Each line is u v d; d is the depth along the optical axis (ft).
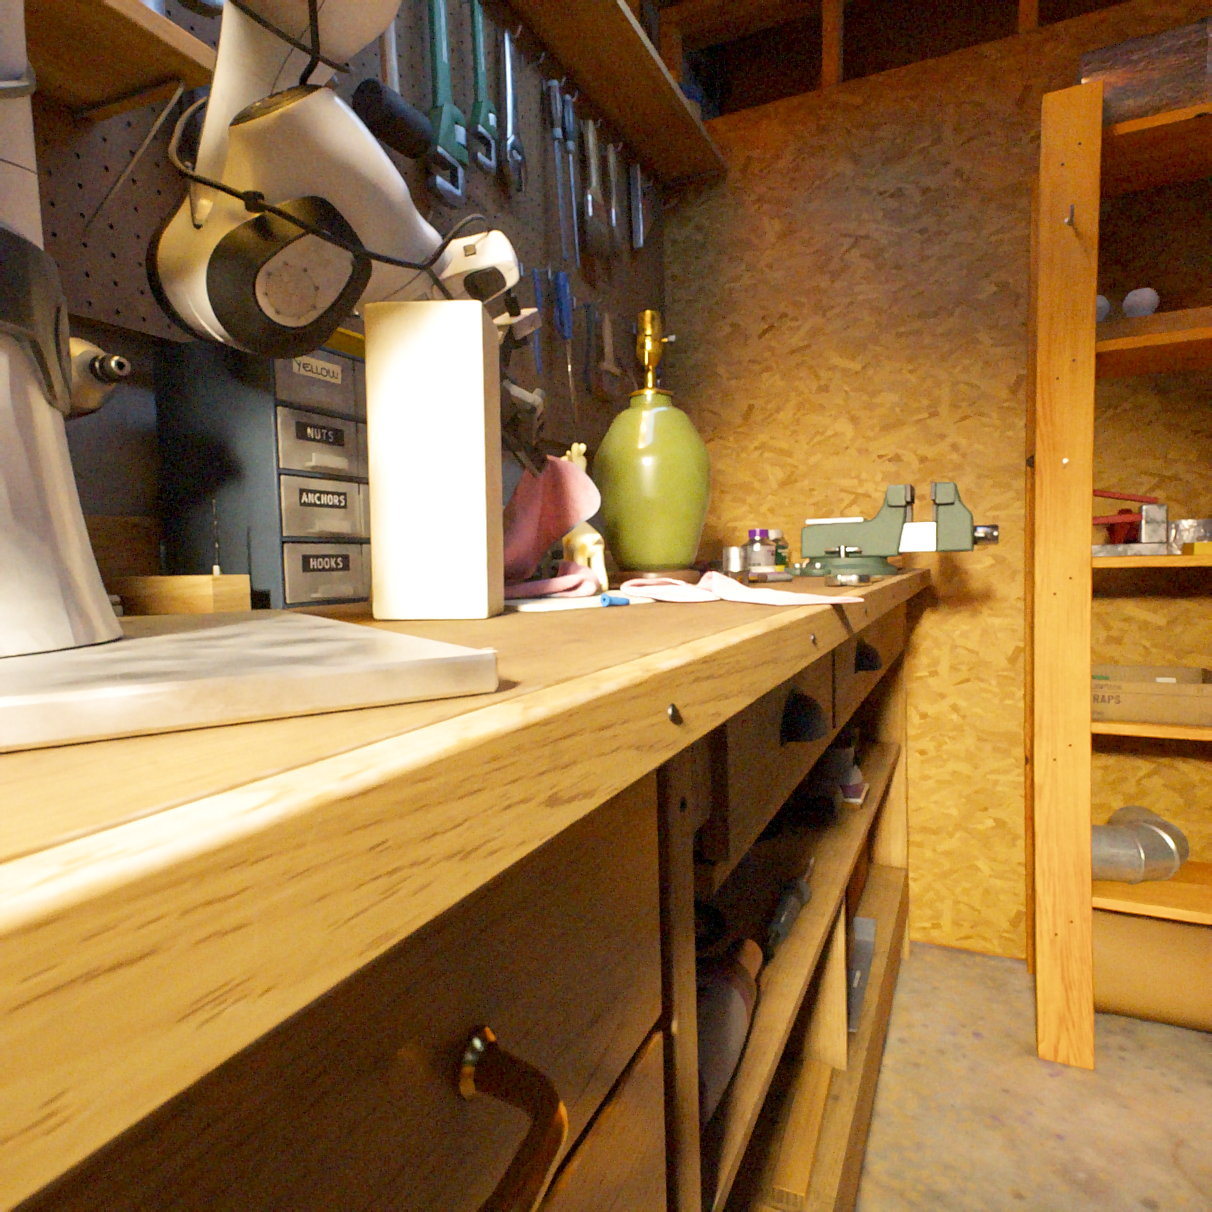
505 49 4.363
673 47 6.831
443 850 0.567
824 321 6.397
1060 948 4.878
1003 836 6.078
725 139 6.644
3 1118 0.318
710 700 1.131
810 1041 3.802
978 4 7.539
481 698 0.752
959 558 6.088
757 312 6.612
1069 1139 4.308
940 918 6.297
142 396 2.655
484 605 1.764
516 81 4.617
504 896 0.900
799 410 6.515
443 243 1.993
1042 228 4.703
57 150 2.351
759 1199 3.030
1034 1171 4.094
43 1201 0.467
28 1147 0.326
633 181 5.998
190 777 0.497
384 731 0.616
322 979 0.464
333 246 1.816
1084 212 4.616
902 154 6.102
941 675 6.187
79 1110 0.343
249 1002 0.419
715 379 6.789
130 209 2.540
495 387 1.892
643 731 0.904
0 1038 0.316
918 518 6.190
